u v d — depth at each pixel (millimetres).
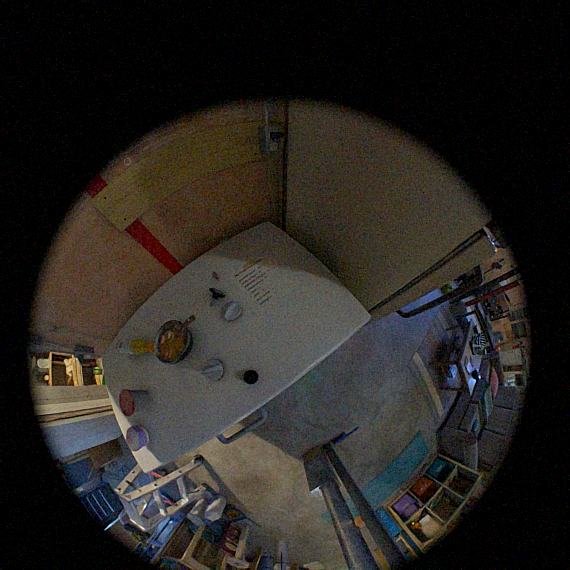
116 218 136
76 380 599
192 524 732
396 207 161
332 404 1116
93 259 164
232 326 354
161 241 319
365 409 1096
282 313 358
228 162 195
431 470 789
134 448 234
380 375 1149
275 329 351
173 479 654
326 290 370
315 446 1049
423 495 676
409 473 902
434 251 157
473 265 91
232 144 142
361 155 109
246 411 315
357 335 1223
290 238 411
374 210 210
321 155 162
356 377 1153
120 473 886
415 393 1097
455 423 786
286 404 1125
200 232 398
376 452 1006
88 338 294
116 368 338
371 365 1168
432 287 211
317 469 780
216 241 484
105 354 349
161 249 337
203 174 197
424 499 617
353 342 1211
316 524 841
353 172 160
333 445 1045
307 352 339
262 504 926
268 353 340
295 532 817
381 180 134
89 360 1027
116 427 860
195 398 321
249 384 327
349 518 335
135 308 433
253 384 327
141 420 306
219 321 358
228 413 314
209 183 241
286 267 386
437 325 1227
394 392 1112
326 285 373
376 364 1169
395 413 1072
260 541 776
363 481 945
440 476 696
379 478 933
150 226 248
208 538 674
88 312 244
